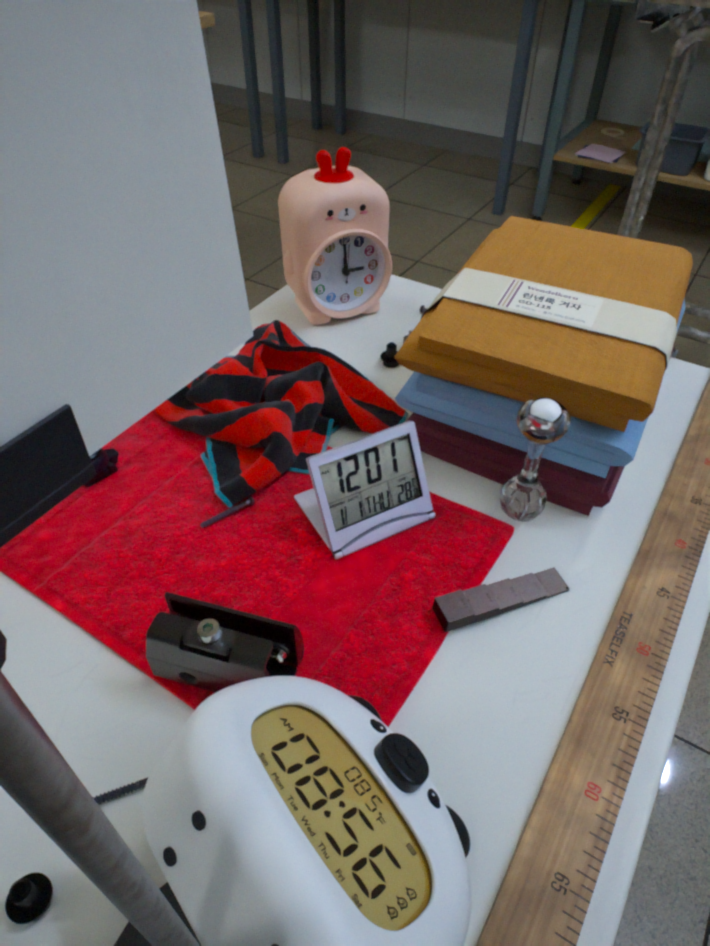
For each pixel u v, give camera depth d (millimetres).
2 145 73
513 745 370
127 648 410
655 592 438
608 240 574
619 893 319
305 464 527
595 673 396
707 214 2710
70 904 315
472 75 3003
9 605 437
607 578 454
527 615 432
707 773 1093
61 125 78
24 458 87
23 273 81
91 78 80
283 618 425
